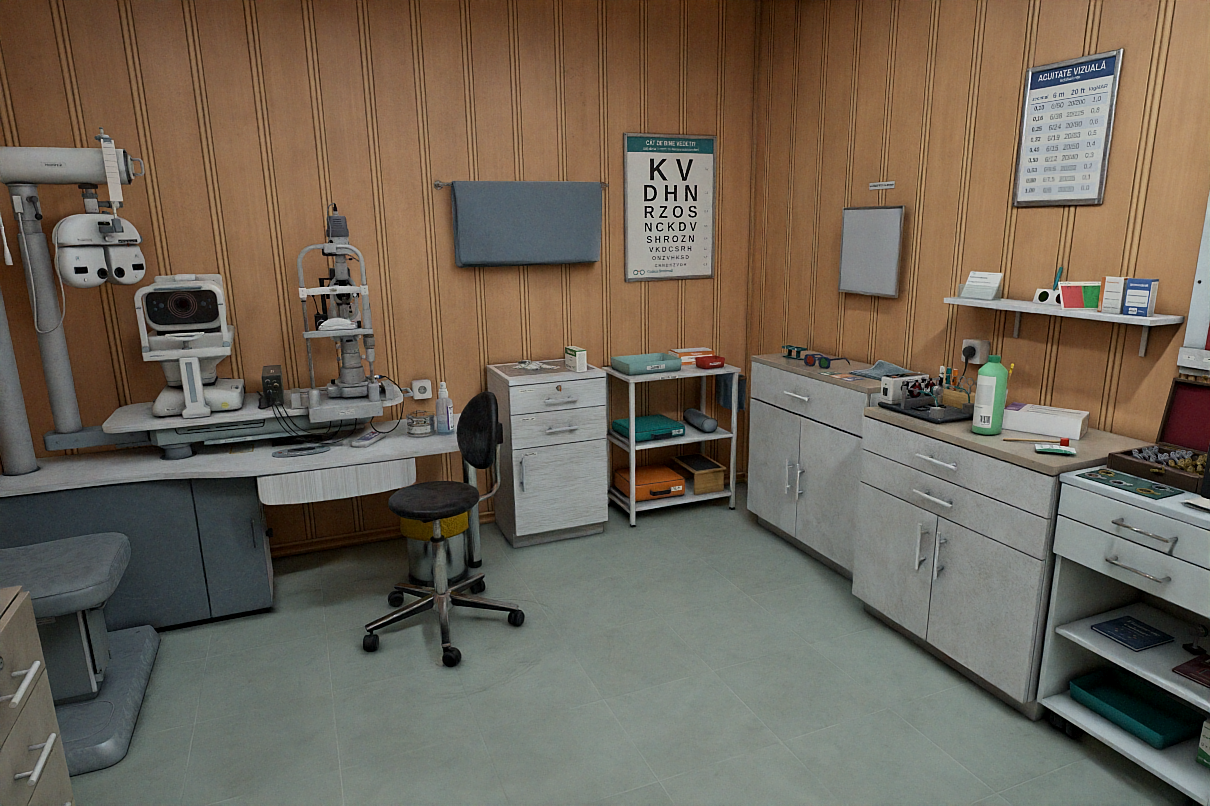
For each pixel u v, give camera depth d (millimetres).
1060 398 2554
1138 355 2302
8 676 1448
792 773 2098
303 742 2252
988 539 2305
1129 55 2235
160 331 2814
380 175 3350
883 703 2395
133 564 2770
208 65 3018
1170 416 2165
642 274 3930
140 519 2747
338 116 3235
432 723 2330
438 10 3296
